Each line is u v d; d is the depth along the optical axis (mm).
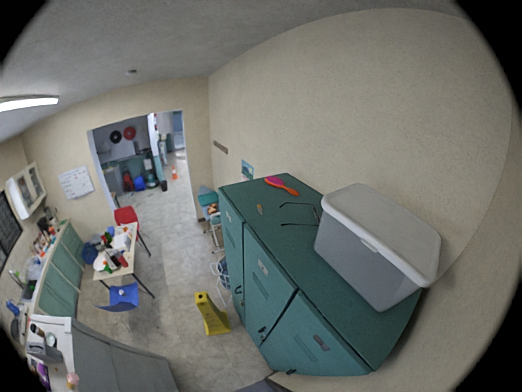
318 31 449
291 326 407
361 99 449
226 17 461
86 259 1782
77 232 1848
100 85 987
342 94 513
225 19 481
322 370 270
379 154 458
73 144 1348
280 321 479
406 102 300
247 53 989
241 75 1166
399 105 327
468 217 165
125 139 3760
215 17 451
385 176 455
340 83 499
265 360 1081
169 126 7129
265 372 1022
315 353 300
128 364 462
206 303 1065
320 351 278
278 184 812
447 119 187
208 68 1500
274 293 469
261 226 563
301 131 793
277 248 476
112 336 1009
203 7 349
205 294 1103
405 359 109
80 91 830
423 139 289
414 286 279
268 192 770
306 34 509
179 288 1927
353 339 215
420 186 334
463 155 166
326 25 398
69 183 1505
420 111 266
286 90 789
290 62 682
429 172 295
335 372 218
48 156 1091
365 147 504
